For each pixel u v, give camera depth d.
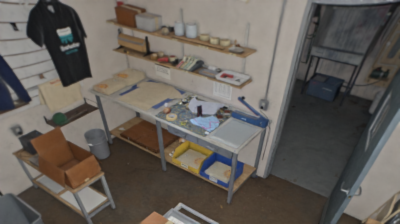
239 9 2.701
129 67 4.106
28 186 3.721
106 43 3.635
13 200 3.031
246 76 3.082
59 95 3.312
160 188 3.779
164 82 3.899
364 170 2.080
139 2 3.307
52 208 3.496
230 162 3.716
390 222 2.718
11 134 3.222
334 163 4.205
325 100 5.566
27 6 2.880
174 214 2.420
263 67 2.939
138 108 3.411
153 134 4.177
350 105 5.459
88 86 3.731
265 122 3.091
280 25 2.580
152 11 3.275
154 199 3.637
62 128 3.723
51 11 2.812
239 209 3.547
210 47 2.859
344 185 2.656
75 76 3.252
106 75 3.873
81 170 2.801
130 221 3.379
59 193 3.450
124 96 3.587
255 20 2.678
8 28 2.827
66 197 3.390
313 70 5.915
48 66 3.182
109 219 3.394
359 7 4.781
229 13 2.778
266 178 3.955
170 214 2.419
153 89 3.728
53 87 3.208
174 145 4.106
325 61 5.667
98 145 3.973
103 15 3.445
